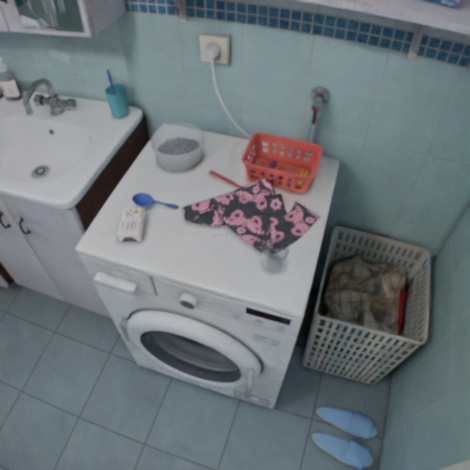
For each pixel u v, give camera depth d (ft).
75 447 4.814
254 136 3.809
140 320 3.782
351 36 3.203
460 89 3.218
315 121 3.723
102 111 4.482
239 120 4.280
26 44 4.262
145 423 5.044
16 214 4.151
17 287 6.255
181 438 4.939
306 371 5.505
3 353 5.564
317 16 3.162
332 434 4.973
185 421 5.075
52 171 4.505
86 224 4.003
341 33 3.211
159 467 4.710
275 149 3.892
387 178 4.240
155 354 4.456
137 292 3.586
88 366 5.500
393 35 3.074
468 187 3.958
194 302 3.233
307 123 4.041
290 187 3.664
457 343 3.531
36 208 3.904
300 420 5.091
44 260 4.841
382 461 4.645
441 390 3.581
